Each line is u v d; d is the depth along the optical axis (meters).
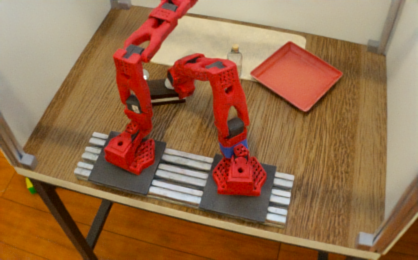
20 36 0.899
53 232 1.710
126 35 1.243
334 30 1.205
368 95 1.091
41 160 0.982
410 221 0.705
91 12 1.204
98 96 1.100
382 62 1.167
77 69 1.162
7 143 0.887
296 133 1.020
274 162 0.972
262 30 1.242
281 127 1.031
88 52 1.203
